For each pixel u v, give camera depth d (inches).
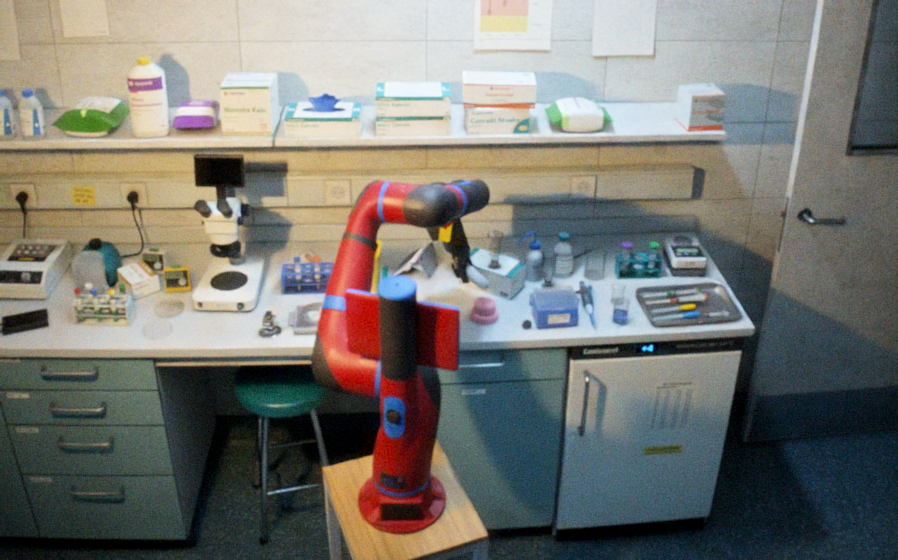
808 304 123.88
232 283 104.83
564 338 99.94
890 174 117.08
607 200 121.73
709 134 107.27
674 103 116.78
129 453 100.98
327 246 117.52
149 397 98.22
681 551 112.94
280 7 107.02
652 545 113.94
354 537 74.90
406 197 82.33
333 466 83.01
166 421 100.59
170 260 112.46
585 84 114.99
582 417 103.22
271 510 117.66
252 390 106.02
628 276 112.40
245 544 111.74
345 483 80.98
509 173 116.55
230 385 124.00
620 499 111.31
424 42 110.62
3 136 98.42
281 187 113.77
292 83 110.76
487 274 107.31
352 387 76.35
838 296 123.89
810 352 127.25
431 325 71.94
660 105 115.91
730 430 135.67
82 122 99.15
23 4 103.30
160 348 95.05
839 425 133.40
